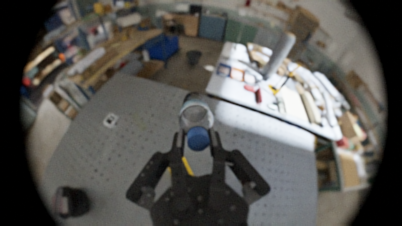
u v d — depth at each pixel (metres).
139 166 0.453
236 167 0.117
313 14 1.642
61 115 1.143
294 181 0.472
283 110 0.777
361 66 1.247
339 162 0.520
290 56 2.832
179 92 0.752
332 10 1.259
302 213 0.351
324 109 0.848
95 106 0.594
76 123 0.492
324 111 0.905
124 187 0.380
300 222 0.321
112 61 0.851
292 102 0.857
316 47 2.482
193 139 0.127
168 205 0.066
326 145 0.746
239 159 0.106
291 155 0.570
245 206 0.066
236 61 1.113
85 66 0.700
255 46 1.154
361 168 0.448
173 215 0.060
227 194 0.076
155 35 1.330
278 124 0.701
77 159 0.377
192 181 0.086
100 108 0.593
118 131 0.532
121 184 0.384
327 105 0.759
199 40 3.220
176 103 0.695
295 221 0.330
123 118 0.583
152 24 3.725
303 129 1.382
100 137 0.487
